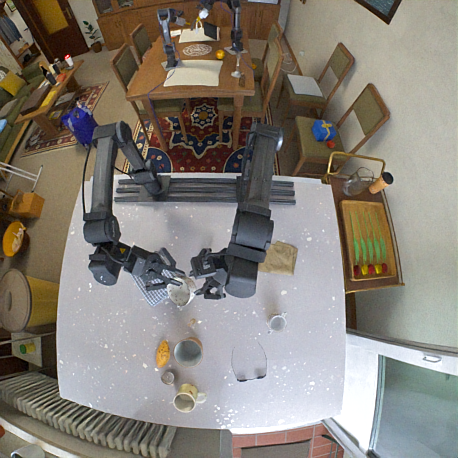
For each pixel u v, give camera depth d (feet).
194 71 3.936
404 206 3.216
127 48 3.650
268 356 2.324
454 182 2.041
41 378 3.175
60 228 5.209
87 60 8.369
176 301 1.900
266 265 2.641
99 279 1.336
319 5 4.711
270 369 2.272
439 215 2.391
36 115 4.629
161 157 6.045
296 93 5.182
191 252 2.683
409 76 2.443
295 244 2.782
